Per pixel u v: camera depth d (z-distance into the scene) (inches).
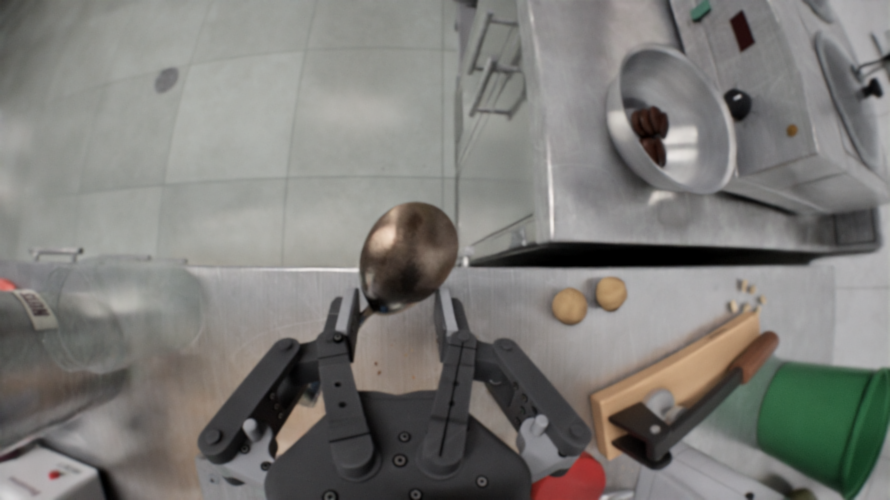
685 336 11.71
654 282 11.66
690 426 8.39
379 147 45.81
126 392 9.05
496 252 21.07
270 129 44.20
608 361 11.22
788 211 13.23
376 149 45.74
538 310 11.04
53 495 5.54
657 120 11.12
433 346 10.57
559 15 12.14
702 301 11.92
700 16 10.57
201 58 43.48
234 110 43.71
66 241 38.28
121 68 41.35
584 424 3.90
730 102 9.56
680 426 8.26
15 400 4.08
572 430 3.76
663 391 10.04
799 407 9.79
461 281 10.82
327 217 44.34
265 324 10.00
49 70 38.59
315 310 10.23
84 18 40.25
